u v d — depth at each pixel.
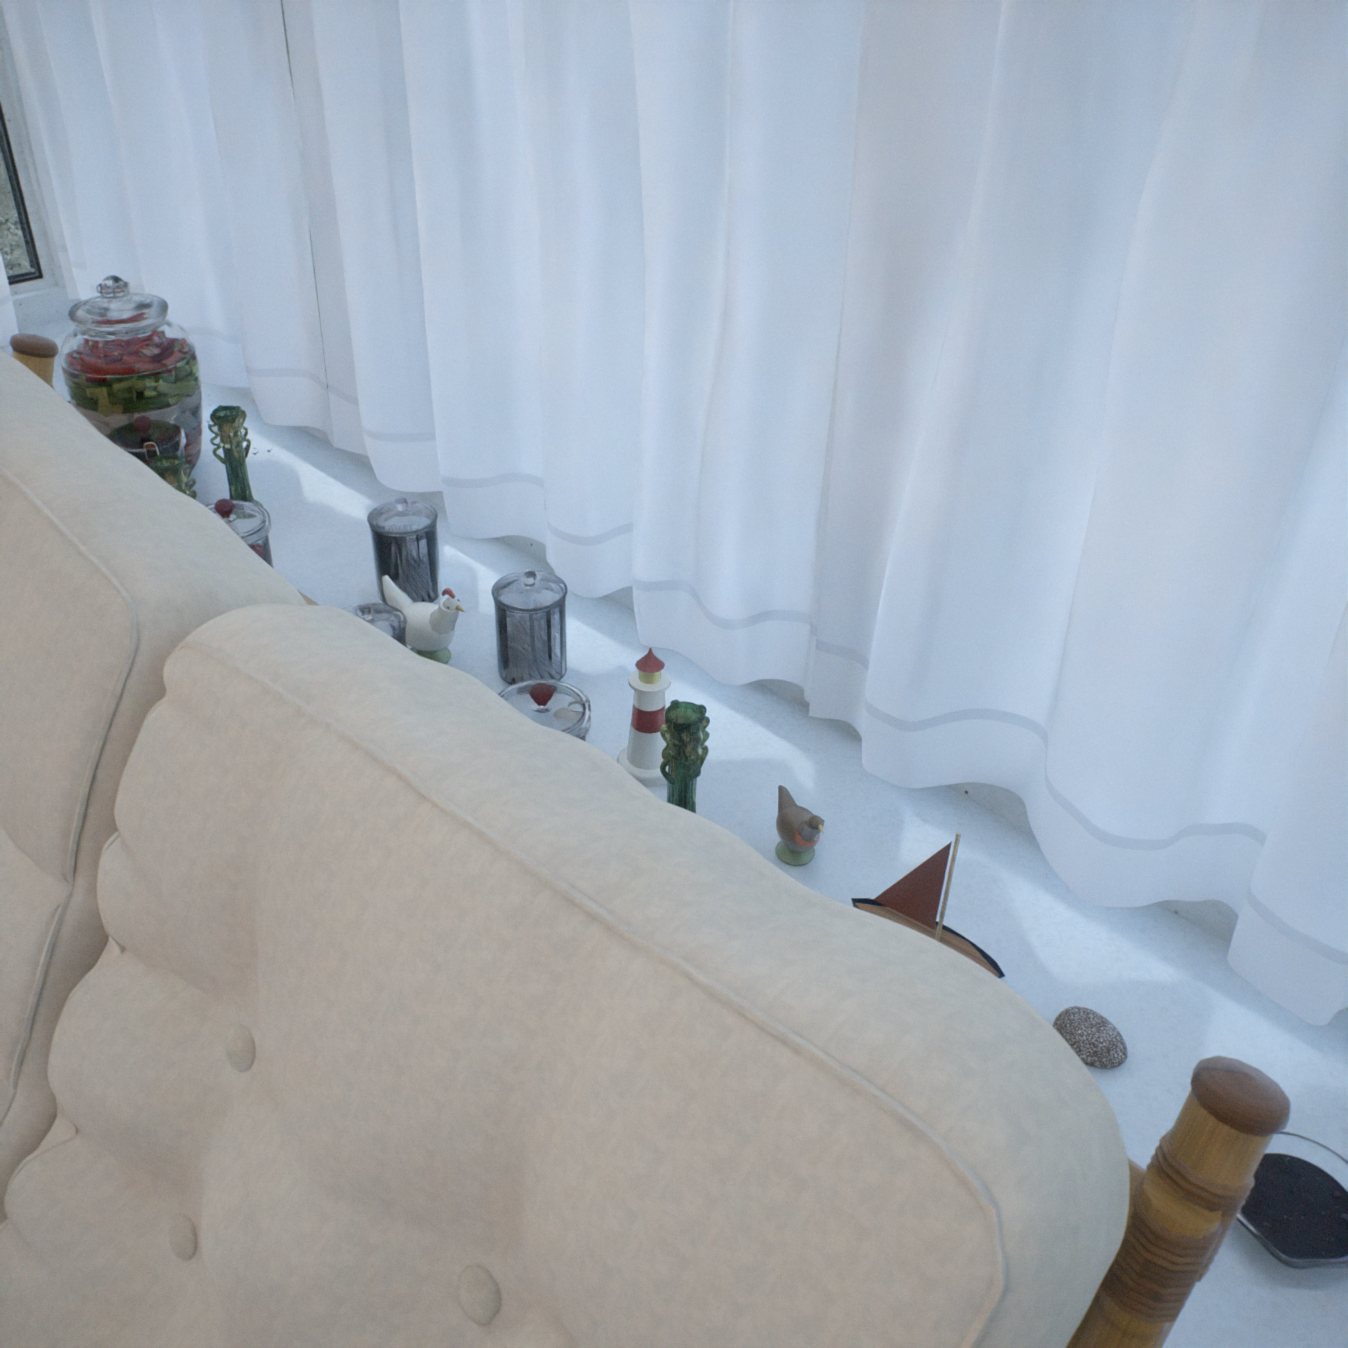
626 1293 0.491
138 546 0.779
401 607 1.405
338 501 1.733
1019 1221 0.422
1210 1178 0.523
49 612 0.770
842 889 1.159
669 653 1.459
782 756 1.313
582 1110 0.512
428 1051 0.558
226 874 0.666
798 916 0.530
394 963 0.572
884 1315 0.434
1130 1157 0.942
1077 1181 0.440
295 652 0.677
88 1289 0.752
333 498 1.739
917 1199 0.431
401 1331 0.604
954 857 1.009
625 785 0.622
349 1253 0.611
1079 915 1.141
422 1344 0.600
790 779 1.283
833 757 1.314
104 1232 0.766
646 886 0.536
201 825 0.670
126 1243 0.762
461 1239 0.589
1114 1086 0.993
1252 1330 0.839
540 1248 0.530
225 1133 0.698
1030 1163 0.432
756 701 1.388
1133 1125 0.965
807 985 0.485
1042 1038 0.484
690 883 0.537
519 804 0.573
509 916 0.542
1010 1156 0.431
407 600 1.410
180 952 0.714
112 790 0.758
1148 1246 0.526
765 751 1.318
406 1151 0.575
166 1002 0.737
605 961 0.522
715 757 1.308
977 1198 0.424
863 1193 0.442
